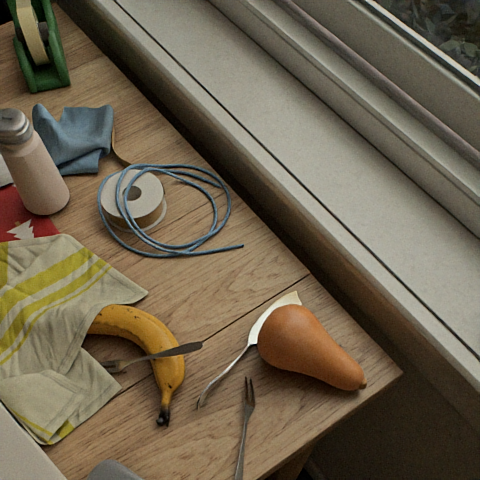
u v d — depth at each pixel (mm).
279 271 546
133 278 545
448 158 493
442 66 470
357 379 467
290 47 564
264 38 593
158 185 563
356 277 525
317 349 452
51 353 497
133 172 571
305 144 548
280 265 549
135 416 484
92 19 725
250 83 586
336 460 1000
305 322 445
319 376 470
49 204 561
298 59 565
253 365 503
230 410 485
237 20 616
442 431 580
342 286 561
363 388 477
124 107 646
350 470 961
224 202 584
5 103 651
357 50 536
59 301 519
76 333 489
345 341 512
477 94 455
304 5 562
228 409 485
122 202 554
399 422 661
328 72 538
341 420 491
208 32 622
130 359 507
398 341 528
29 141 502
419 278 480
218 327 520
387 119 506
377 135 530
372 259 489
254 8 578
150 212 550
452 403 509
